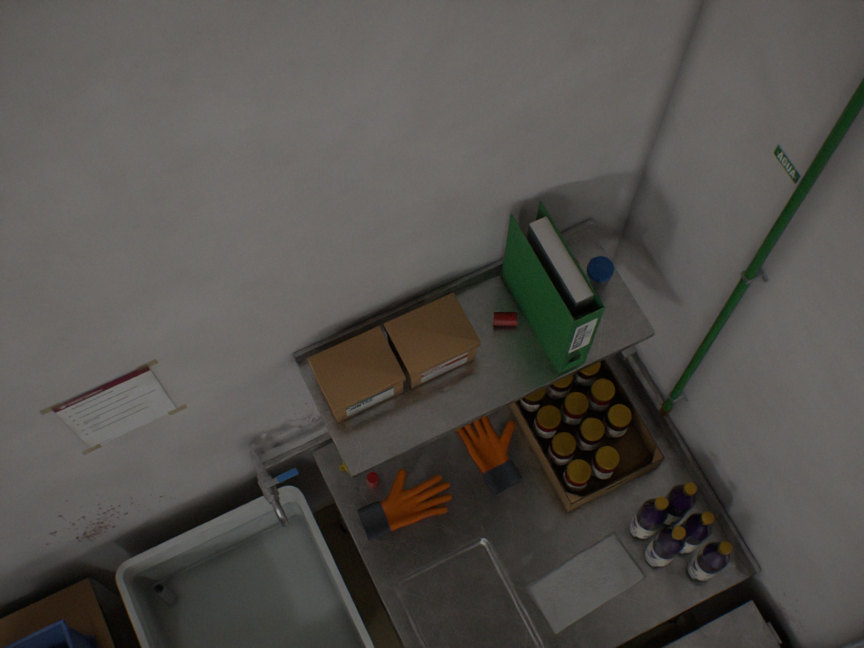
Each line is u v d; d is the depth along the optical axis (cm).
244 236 209.7
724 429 291.7
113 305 209.3
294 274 232.5
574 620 310.2
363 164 207.1
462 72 195.8
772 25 195.9
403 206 228.8
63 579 333.8
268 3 157.3
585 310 250.0
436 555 316.9
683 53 227.8
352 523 320.2
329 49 172.8
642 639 392.5
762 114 211.0
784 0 189.6
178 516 332.7
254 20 159.0
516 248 256.3
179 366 244.9
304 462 343.9
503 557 316.8
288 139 188.7
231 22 157.2
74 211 178.4
